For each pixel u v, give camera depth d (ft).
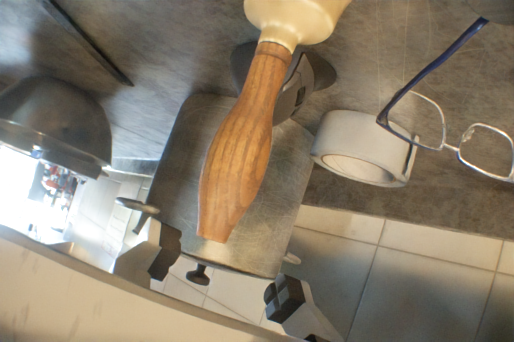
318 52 1.019
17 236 0.327
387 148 1.296
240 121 0.538
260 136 0.543
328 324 0.584
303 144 1.670
